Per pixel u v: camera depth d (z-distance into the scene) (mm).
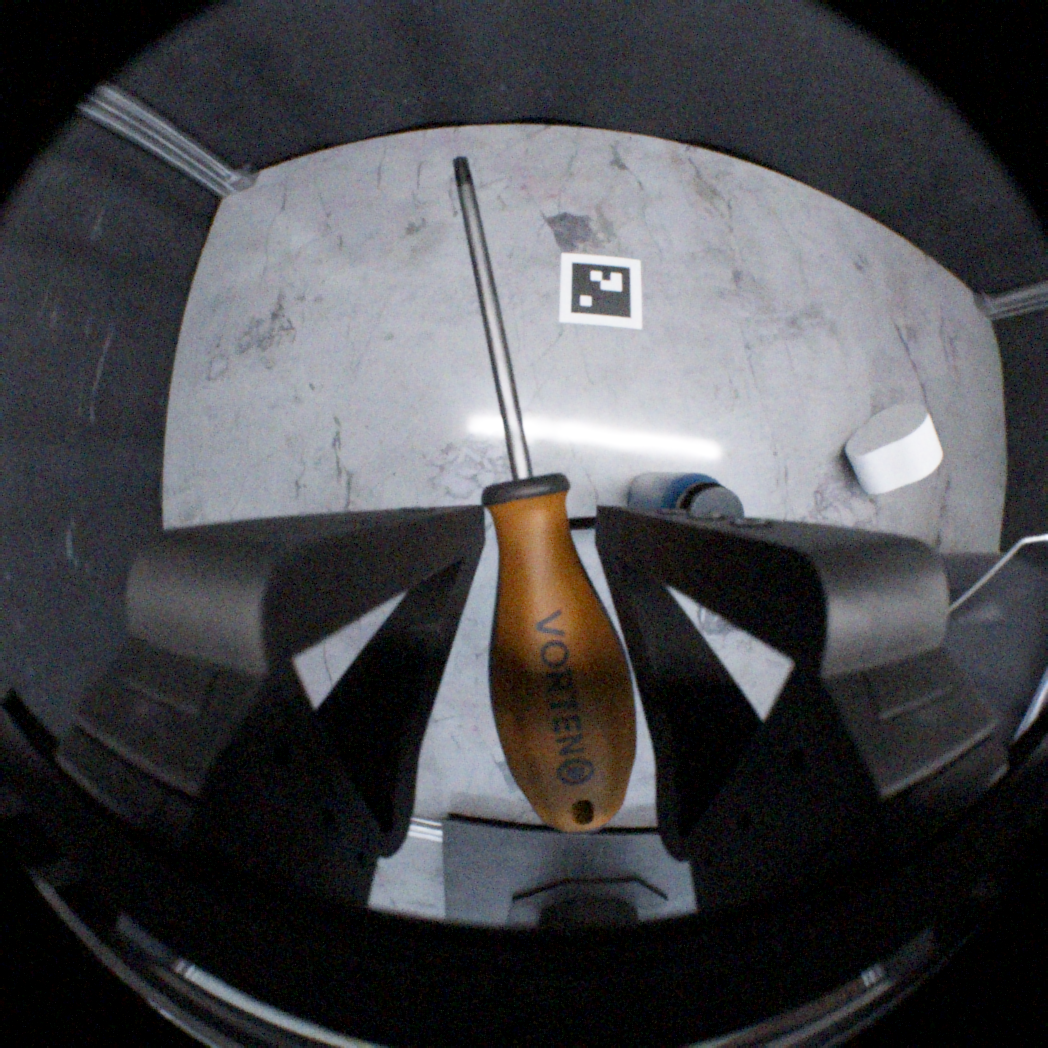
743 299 307
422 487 353
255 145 269
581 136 292
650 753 371
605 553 94
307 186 318
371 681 63
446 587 80
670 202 298
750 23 79
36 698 166
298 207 323
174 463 373
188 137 188
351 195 318
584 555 350
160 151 172
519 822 395
